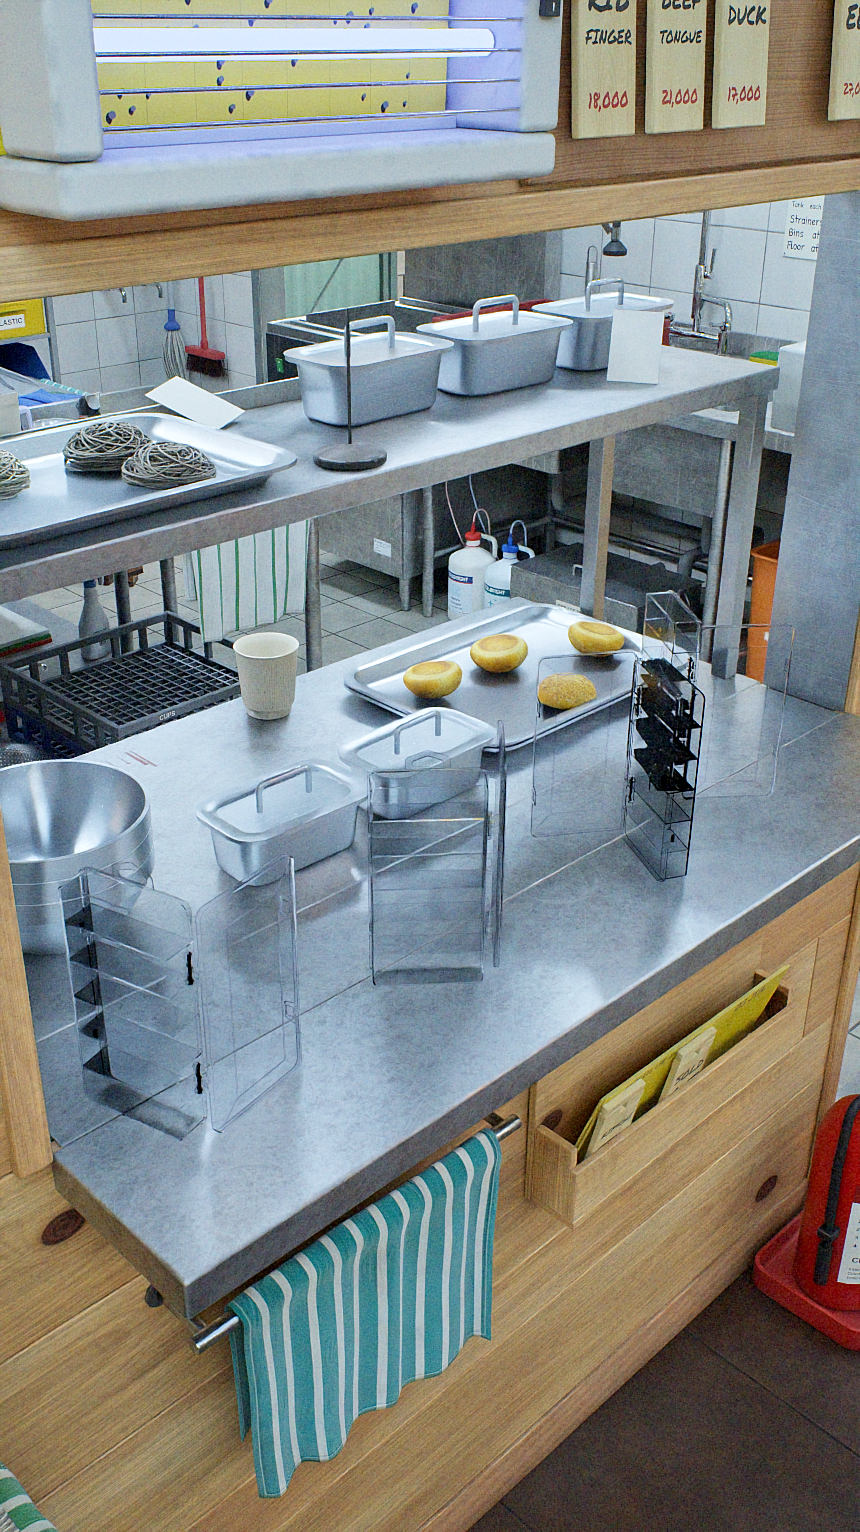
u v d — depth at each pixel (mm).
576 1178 1566
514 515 4856
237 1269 1018
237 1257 1014
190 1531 1405
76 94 742
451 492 4599
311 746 1711
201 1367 1328
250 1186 1065
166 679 3528
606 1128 1581
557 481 4461
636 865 1473
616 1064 1675
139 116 847
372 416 1457
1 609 4130
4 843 958
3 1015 1007
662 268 4357
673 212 1226
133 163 780
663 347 1815
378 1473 1630
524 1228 1678
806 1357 2076
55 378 5480
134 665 3608
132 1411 1278
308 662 3375
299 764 1526
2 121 776
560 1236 1749
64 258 847
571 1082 1614
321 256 979
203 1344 1191
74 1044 1211
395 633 4524
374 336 1530
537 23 948
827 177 1370
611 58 1079
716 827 1544
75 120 746
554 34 962
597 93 1078
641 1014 1677
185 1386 1321
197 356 6050
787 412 1744
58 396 3711
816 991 2055
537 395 1578
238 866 1424
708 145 1226
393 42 904
